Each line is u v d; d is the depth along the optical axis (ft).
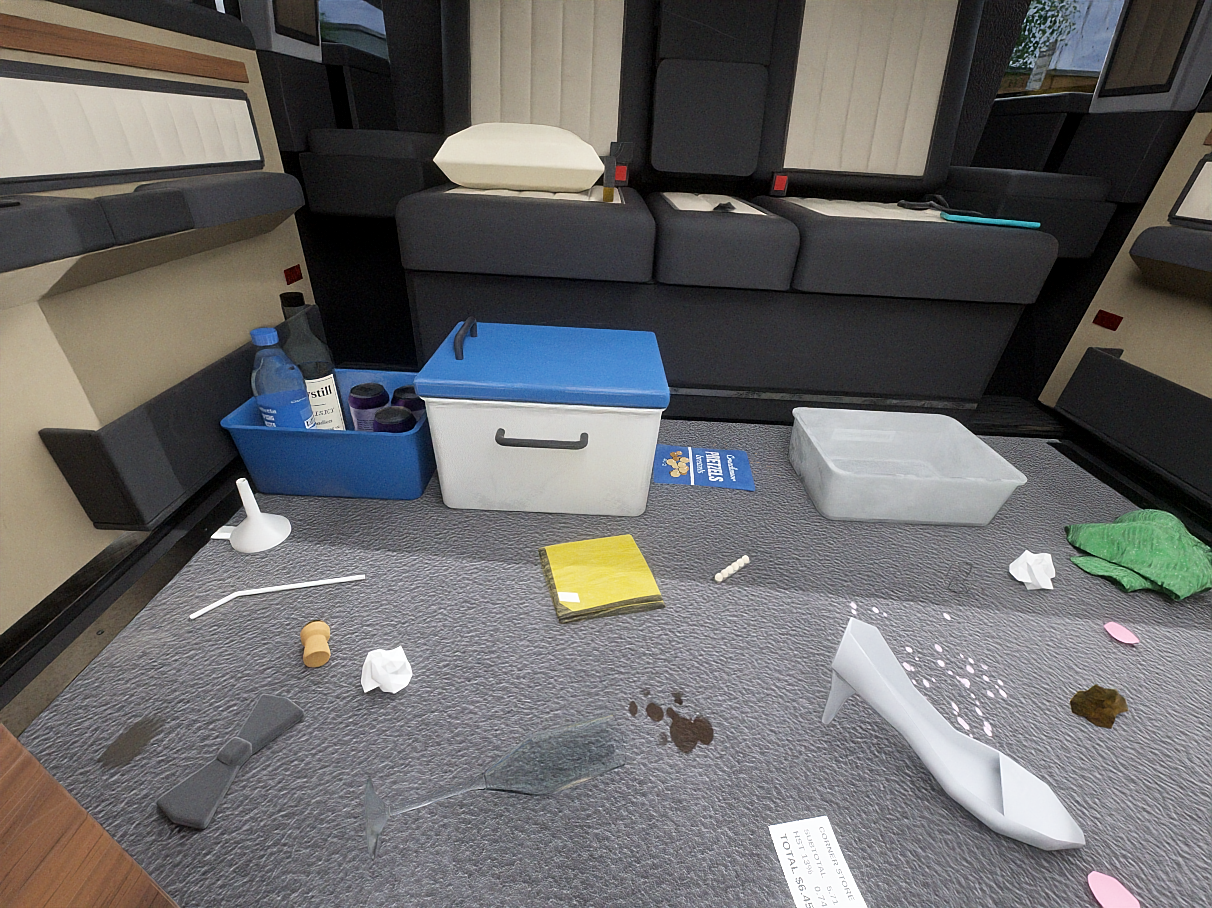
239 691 1.795
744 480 3.055
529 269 3.040
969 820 1.570
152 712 1.716
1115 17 3.901
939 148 4.064
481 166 3.171
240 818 1.472
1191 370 3.093
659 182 4.571
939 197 4.041
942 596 2.363
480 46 3.848
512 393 2.309
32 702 1.717
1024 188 3.528
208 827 1.450
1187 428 2.897
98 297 2.131
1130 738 1.823
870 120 4.004
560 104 3.973
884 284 3.073
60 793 0.724
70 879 0.744
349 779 1.574
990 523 2.857
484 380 2.304
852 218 3.066
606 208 2.930
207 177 2.539
